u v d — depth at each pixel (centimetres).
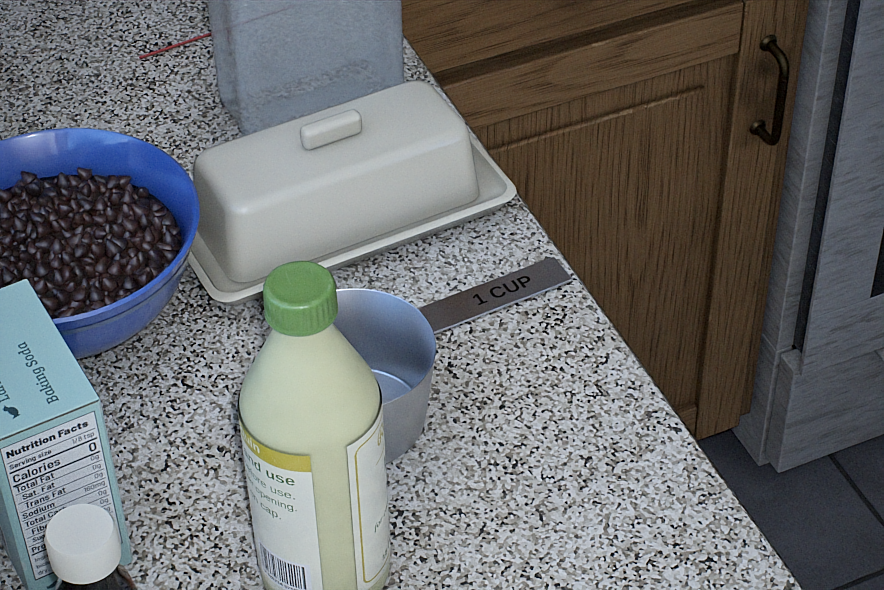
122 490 94.8
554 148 165.9
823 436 206.9
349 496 83.1
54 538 80.0
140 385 100.0
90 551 79.5
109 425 98.0
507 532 92.6
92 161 105.2
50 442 83.5
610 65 161.9
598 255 177.6
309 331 77.6
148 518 93.5
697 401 199.6
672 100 168.3
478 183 110.4
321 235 105.2
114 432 97.6
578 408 98.4
